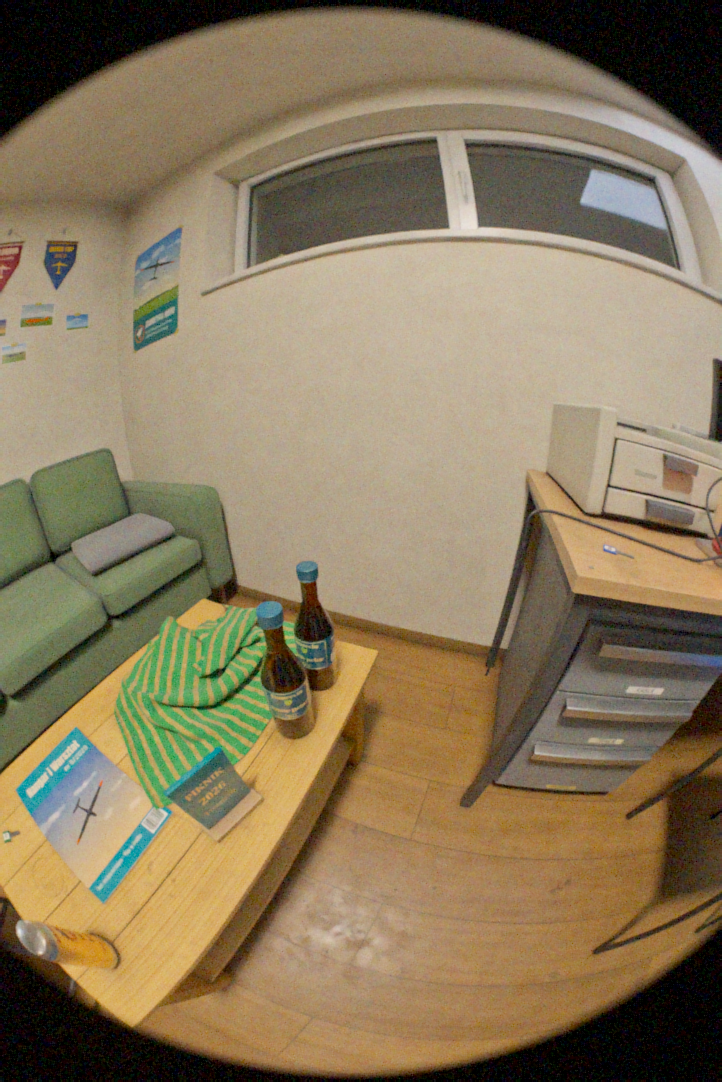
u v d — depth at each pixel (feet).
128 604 2.963
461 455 2.960
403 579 3.802
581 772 1.643
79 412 3.920
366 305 2.661
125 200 2.463
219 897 0.662
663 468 1.223
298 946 0.944
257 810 1.097
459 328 2.445
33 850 0.456
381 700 3.275
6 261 1.353
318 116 1.435
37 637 1.963
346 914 1.237
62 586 2.685
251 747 1.415
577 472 1.699
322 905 1.308
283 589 4.709
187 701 1.475
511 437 2.687
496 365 2.464
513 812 1.903
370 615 4.236
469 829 1.846
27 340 2.515
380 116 1.357
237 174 2.403
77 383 3.707
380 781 2.386
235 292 3.060
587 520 1.510
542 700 1.329
